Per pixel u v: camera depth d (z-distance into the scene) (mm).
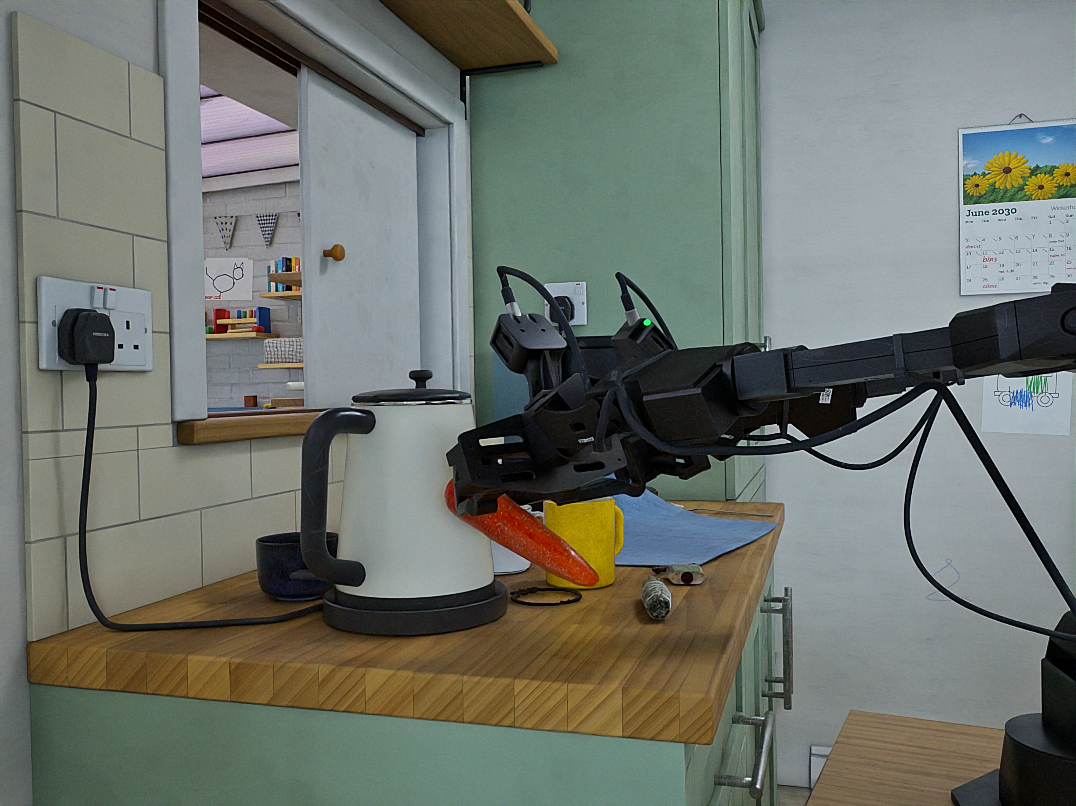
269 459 1216
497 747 726
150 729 819
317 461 826
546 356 725
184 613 954
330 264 1493
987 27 2470
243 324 4643
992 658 2496
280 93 1600
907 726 1113
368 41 1484
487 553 916
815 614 2624
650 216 1833
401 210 1745
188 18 1065
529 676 724
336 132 1517
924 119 2519
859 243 2572
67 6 912
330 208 1496
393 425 873
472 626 871
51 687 849
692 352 617
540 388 727
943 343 482
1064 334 415
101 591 933
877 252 2559
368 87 1577
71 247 902
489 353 1935
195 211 1072
